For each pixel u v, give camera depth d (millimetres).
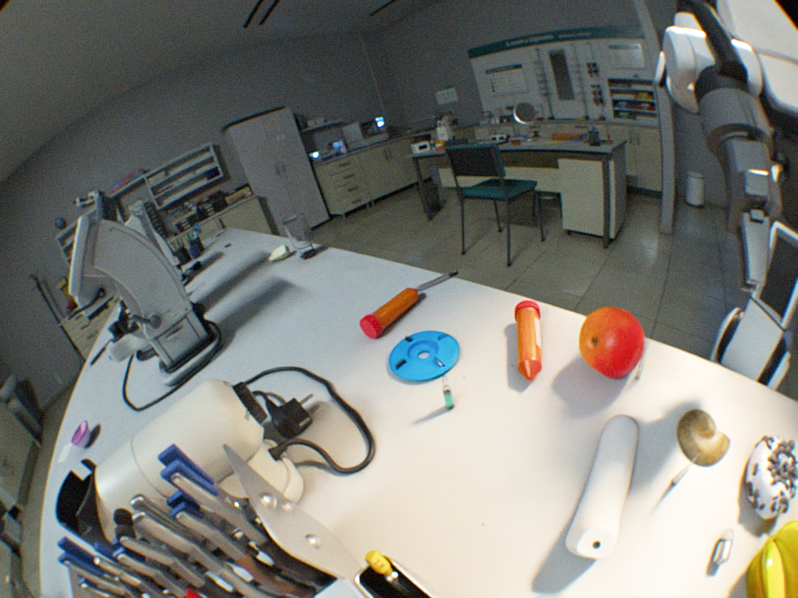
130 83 2032
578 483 202
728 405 174
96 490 141
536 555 167
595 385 274
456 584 167
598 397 262
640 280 1482
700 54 98
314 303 597
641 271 1545
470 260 2228
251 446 219
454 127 3776
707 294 1170
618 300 1416
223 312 707
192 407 202
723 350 358
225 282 915
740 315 324
